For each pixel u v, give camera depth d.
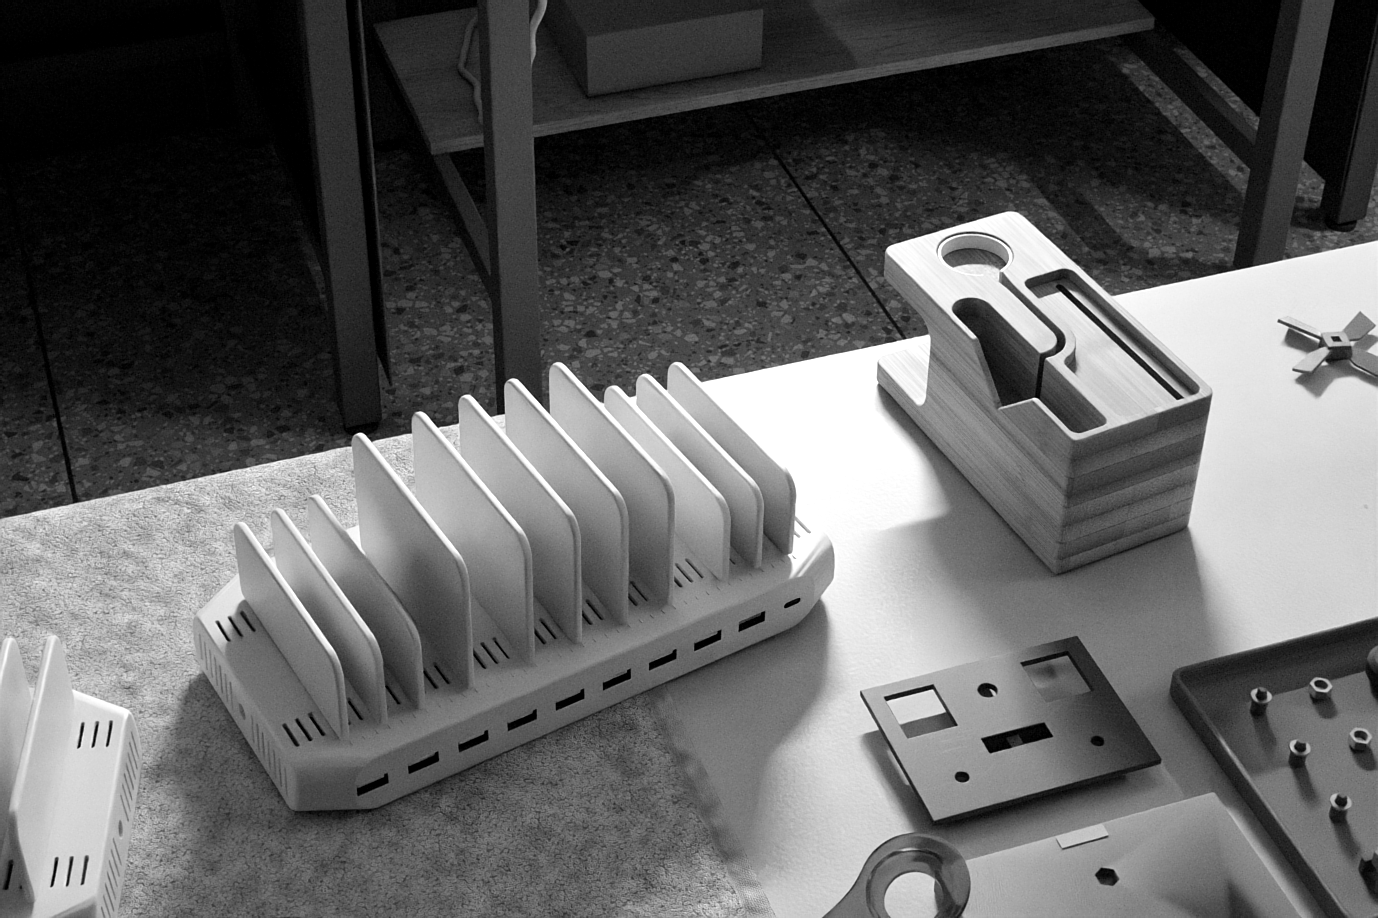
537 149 2.786
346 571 0.909
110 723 0.879
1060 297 1.044
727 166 2.760
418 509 0.881
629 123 2.836
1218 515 1.032
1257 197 2.500
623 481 0.931
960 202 2.703
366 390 2.314
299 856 0.866
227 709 0.926
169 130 2.795
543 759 0.906
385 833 0.875
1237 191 2.728
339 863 0.863
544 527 0.903
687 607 0.935
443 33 2.652
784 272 2.586
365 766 0.866
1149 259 2.613
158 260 2.592
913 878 0.866
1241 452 1.068
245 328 2.492
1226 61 2.788
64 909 0.807
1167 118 2.858
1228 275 1.181
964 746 0.905
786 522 0.948
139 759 0.893
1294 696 0.939
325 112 2.117
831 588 0.992
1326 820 0.887
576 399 0.947
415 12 2.816
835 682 0.947
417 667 0.870
